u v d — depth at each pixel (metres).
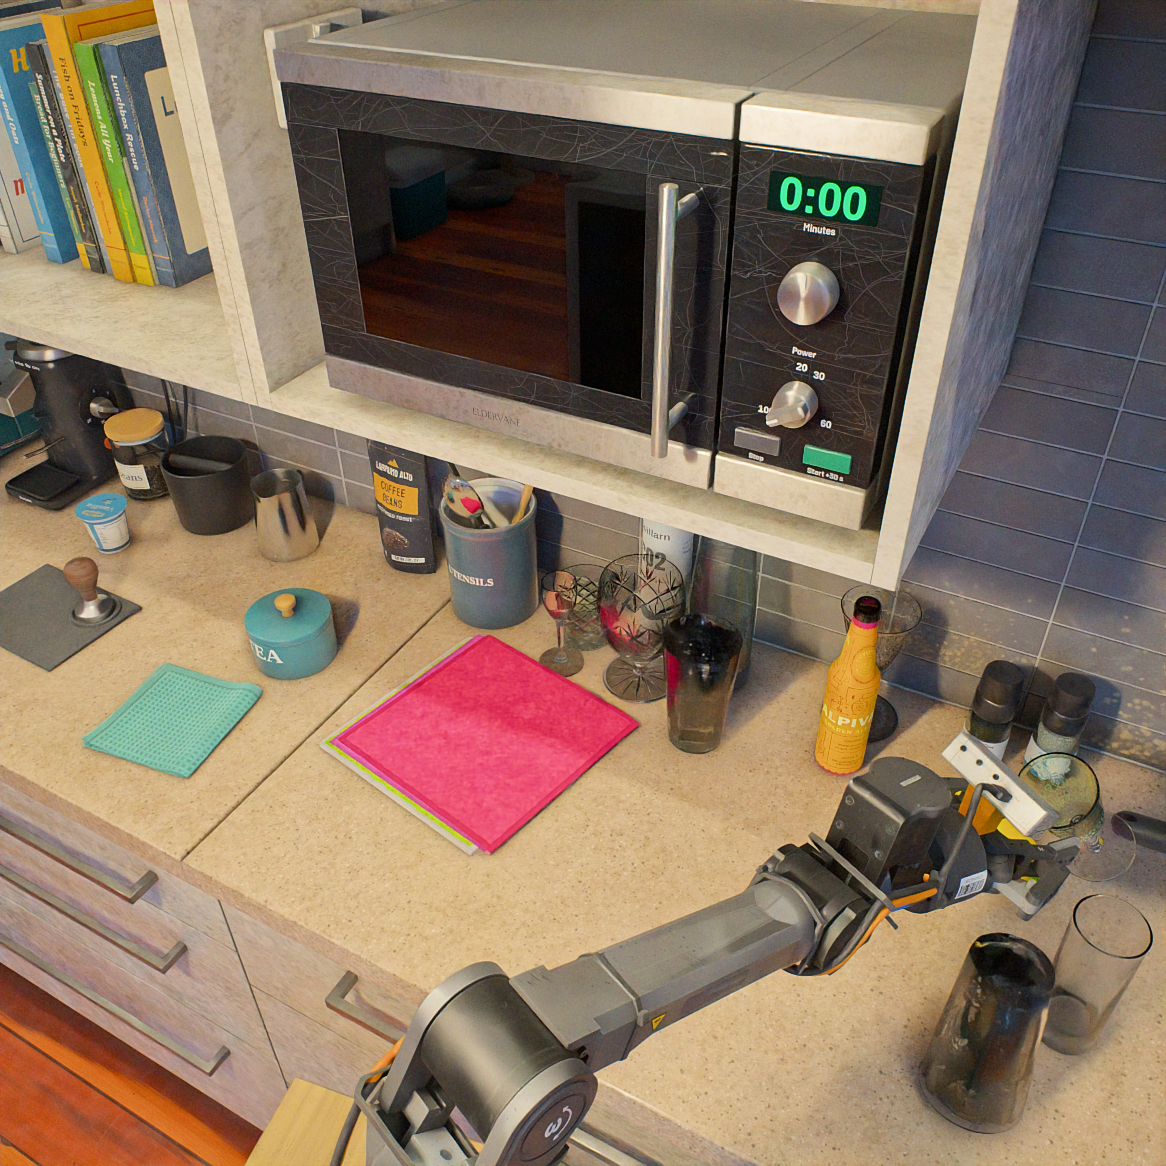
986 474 1.096
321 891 1.072
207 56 0.804
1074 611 1.131
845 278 0.664
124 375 1.728
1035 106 0.688
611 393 0.801
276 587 1.474
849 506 0.750
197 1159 1.730
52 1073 1.848
